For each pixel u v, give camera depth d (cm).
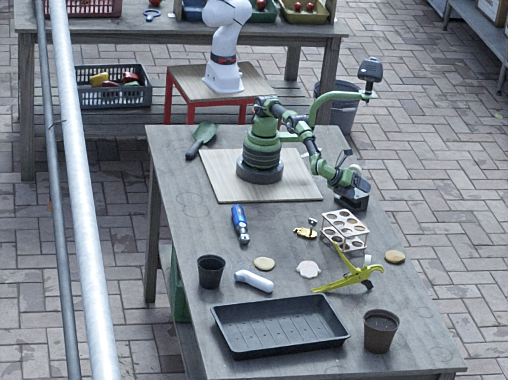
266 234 396.1
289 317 357.4
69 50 196.0
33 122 547.4
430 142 651.7
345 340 346.8
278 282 372.9
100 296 137.4
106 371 126.0
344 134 643.4
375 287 376.9
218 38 518.5
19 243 519.8
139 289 501.0
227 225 398.0
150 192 463.1
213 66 524.9
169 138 446.1
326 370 338.2
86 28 522.8
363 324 359.2
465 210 591.8
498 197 607.3
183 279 368.2
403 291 376.9
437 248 557.5
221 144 446.7
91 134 563.3
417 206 589.1
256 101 411.0
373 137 648.4
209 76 528.1
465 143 656.1
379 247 397.6
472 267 547.0
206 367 332.9
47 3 523.2
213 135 446.8
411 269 388.4
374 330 341.1
